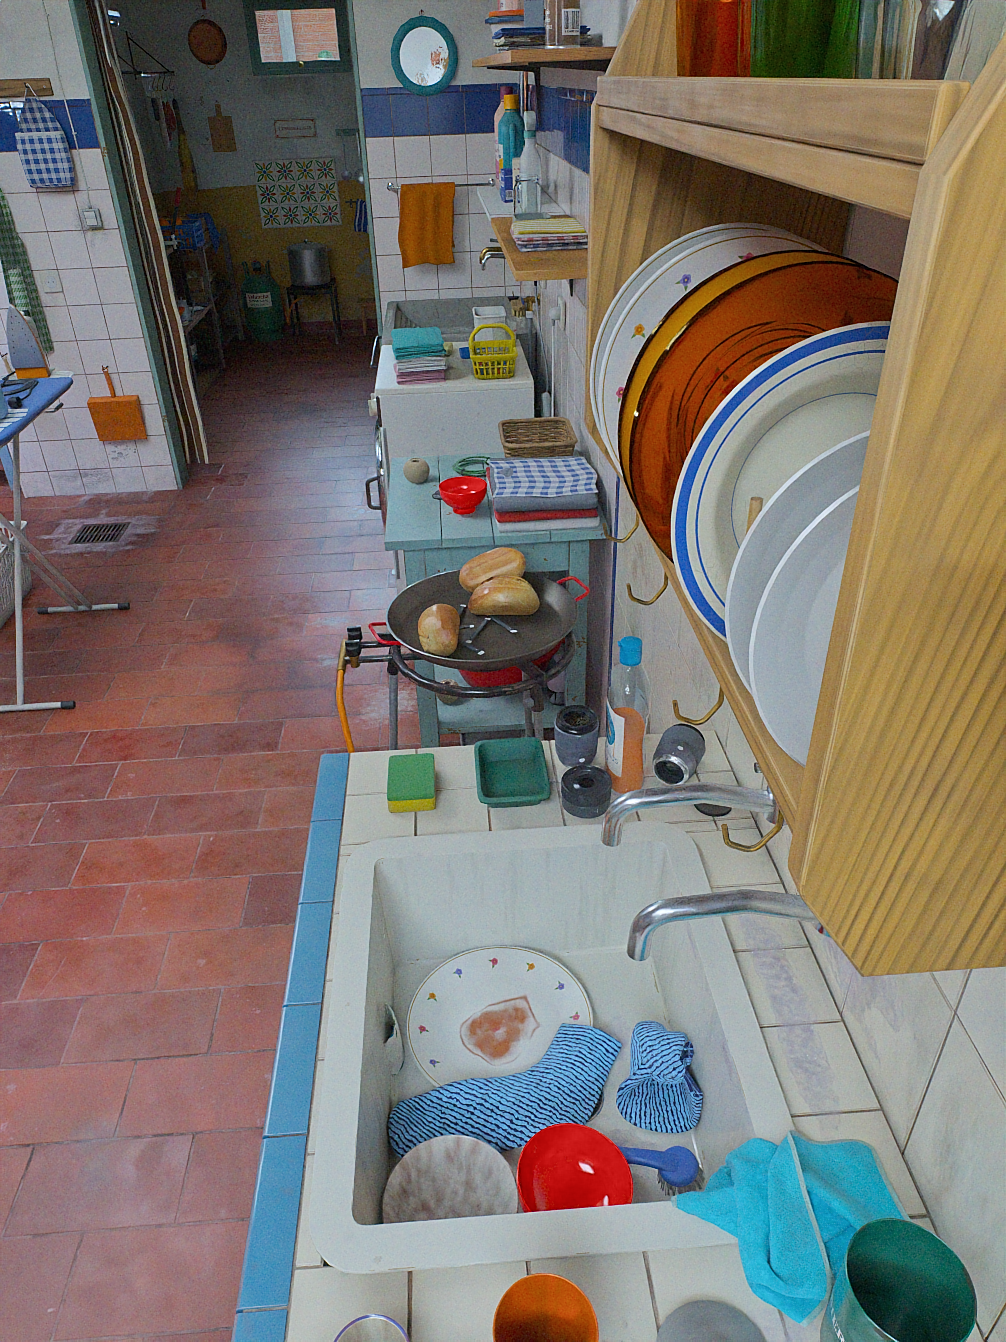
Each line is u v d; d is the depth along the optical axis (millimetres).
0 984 2149
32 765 2839
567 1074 1100
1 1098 1906
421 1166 1000
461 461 2625
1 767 2836
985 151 256
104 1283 1606
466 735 2892
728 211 847
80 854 2504
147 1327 1547
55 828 2595
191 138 6807
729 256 729
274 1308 770
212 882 2401
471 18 3742
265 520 4360
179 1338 1532
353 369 6554
